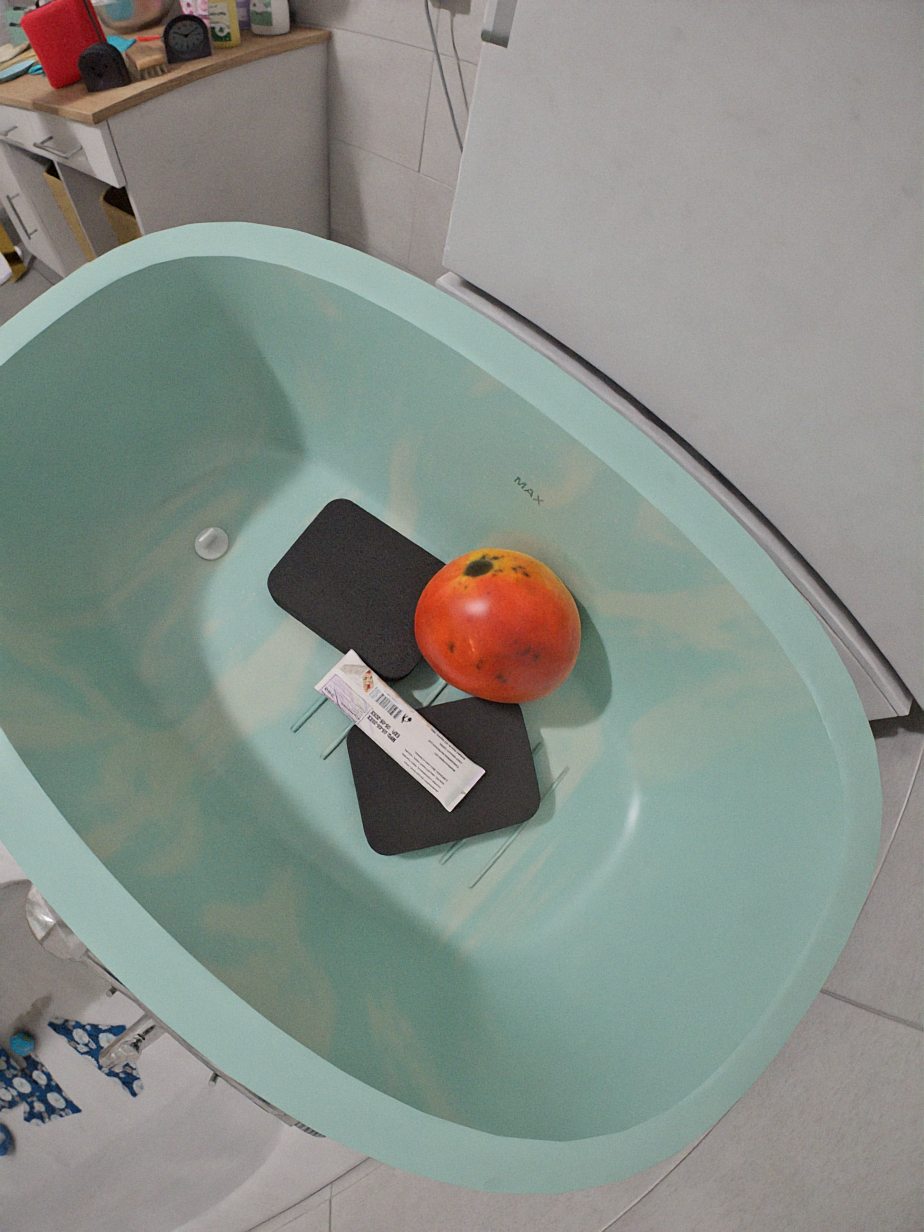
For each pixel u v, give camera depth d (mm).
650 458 282
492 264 322
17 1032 742
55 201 1208
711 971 235
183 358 415
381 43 690
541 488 339
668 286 239
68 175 903
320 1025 206
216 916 242
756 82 115
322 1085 173
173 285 347
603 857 391
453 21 573
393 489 470
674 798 373
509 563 352
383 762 396
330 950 295
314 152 1007
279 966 238
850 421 201
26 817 208
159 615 455
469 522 430
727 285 210
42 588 377
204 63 635
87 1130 684
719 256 201
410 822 382
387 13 618
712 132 151
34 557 378
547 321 329
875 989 181
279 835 393
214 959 204
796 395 222
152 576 466
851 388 189
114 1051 362
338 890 377
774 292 191
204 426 480
